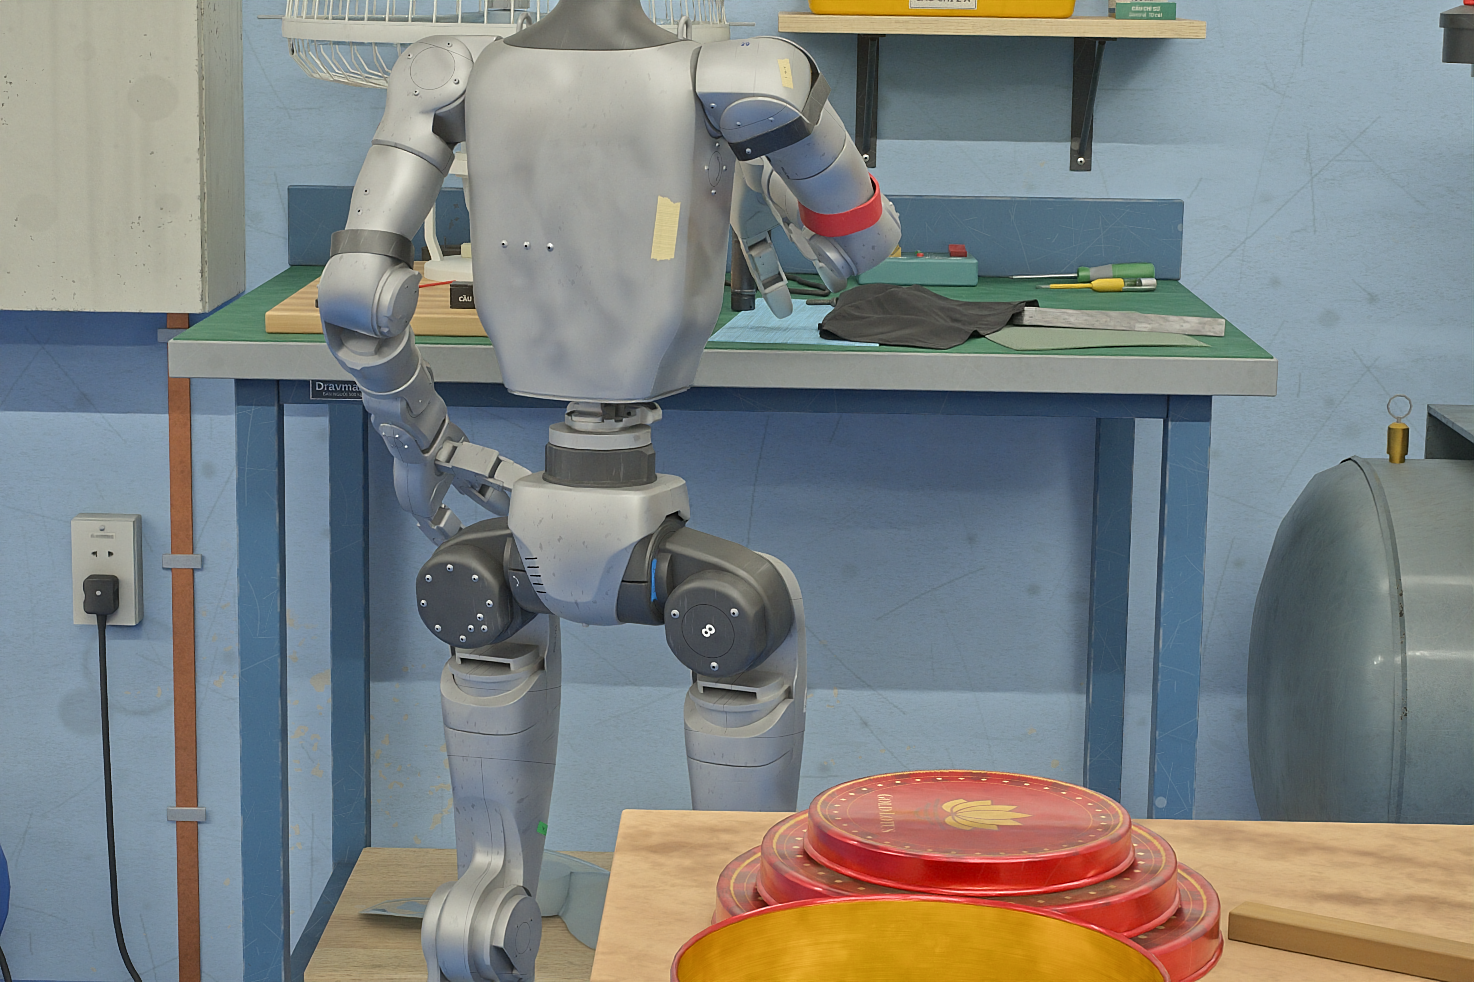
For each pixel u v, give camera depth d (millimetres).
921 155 3322
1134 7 3082
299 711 3445
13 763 3461
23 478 3401
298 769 3457
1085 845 1164
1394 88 3302
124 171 3089
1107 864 1172
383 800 3462
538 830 2619
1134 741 3436
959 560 3402
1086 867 1162
